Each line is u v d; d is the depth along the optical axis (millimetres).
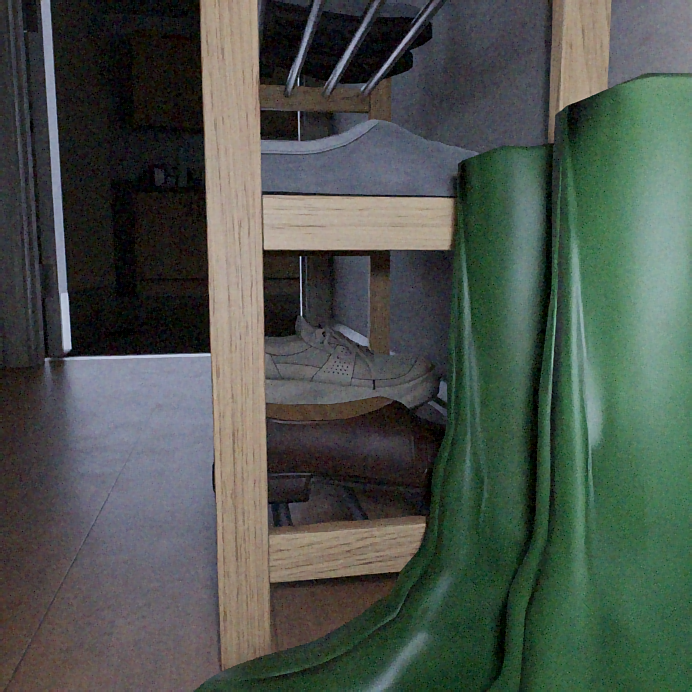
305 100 1024
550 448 247
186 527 717
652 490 220
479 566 372
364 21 696
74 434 1104
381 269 1080
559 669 236
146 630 518
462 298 362
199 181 5373
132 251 5864
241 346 426
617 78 496
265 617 454
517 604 260
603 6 440
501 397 353
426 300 1002
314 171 494
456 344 370
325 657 385
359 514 501
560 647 234
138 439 1072
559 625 234
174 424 1169
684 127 201
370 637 383
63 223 1986
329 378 822
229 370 427
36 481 869
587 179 224
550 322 245
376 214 432
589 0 438
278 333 2623
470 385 364
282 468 521
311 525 465
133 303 4507
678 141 202
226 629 450
